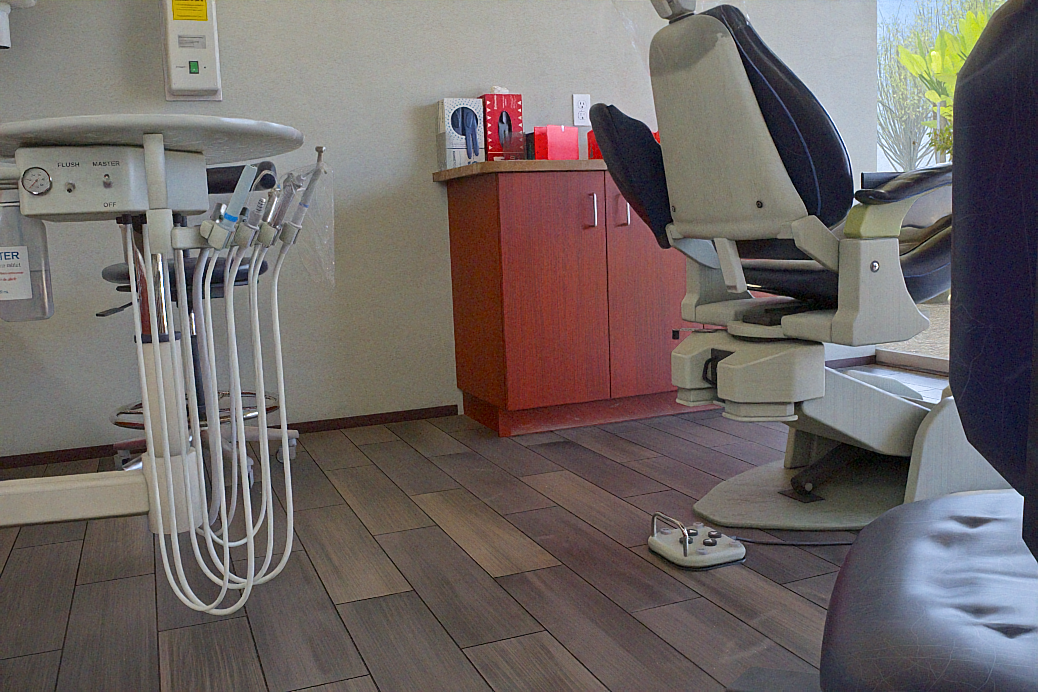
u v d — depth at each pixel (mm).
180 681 1384
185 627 1578
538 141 2999
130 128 1205
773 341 1971
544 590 1684
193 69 2714
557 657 1420
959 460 2012
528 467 2539
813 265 1930
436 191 3164
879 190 1701
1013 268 193
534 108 3265
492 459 2642
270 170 2518
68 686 1376
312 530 2075
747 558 1796
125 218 1369
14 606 1690
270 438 2642
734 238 1923
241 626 1576
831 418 1931
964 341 211
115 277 2352
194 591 1740
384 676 1380
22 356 2732
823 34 3702
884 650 372
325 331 3073
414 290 3174
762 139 1773
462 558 1864
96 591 1754
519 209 2757
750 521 1973
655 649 1432
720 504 2100
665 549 1795
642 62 3406
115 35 2730
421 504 2240
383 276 3127
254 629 1562
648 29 3401
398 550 1925
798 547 1843
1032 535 142
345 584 1749
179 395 1494
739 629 1487
